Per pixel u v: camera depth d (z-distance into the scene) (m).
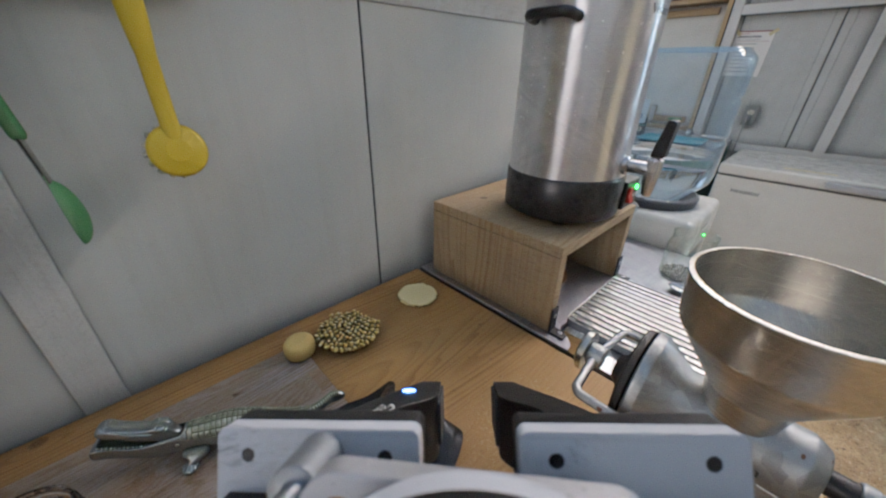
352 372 0.540
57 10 0.347
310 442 0.067
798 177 1.699
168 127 0.382
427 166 0.758
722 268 0.320
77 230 0.353
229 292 0.560
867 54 1.832
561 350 0.596
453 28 0.680
